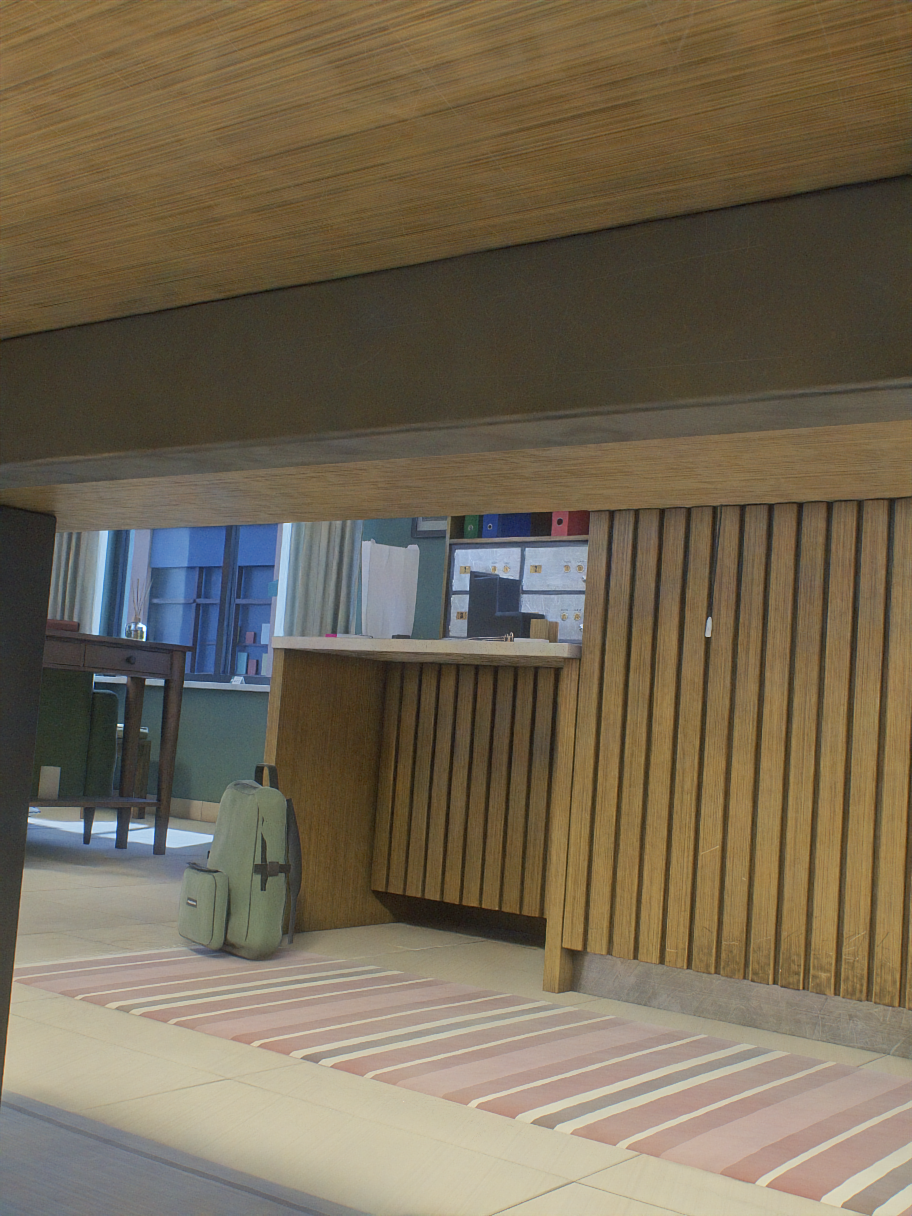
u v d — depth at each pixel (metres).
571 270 0.444
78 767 5.388
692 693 2.911
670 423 0.437
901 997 2.601
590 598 3.085
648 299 0.426
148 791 7.354
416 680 3.828
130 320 0.574
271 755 3.565
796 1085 2.335
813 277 0.394
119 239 0.483
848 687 2.715
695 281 0.417
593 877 3.004
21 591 1.189
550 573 5.491
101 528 1.283
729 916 2.808
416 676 3.829
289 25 0.325
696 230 0.418
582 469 0.836
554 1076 2.279
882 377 0.379
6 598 1.177
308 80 0.352
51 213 0.462
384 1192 1.668
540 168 0.397
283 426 0.514
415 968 3.229
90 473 0.612
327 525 6.523
